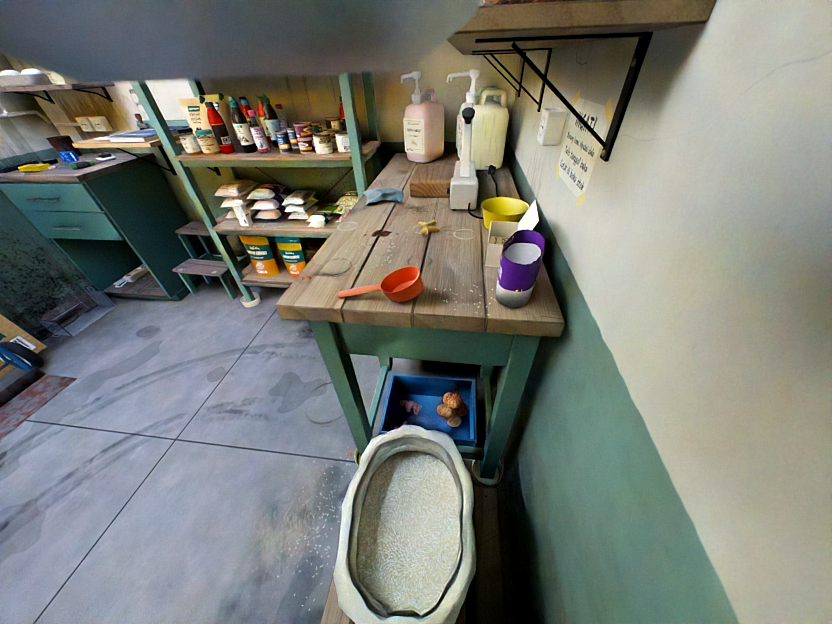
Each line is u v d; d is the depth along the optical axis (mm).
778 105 211
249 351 1643
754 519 210
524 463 841
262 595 880
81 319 1878
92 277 1947
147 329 1807
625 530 359
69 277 1859
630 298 378
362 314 588
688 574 264
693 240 281
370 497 693
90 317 1885
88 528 1021
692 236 283
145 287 2025
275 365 1561
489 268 686
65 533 1011
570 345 562
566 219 623
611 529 389
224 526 1016
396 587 571
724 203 250
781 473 195
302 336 1723
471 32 304
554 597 565
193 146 1341
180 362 1595
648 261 346
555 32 328
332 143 1362
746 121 234
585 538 458
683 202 297
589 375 477
